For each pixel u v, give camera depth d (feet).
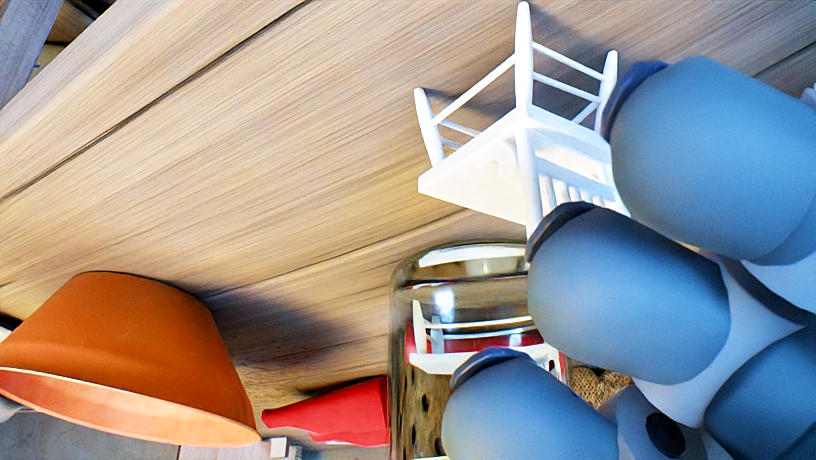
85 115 0.742
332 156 0.762
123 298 0.997
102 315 0.947
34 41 2.397
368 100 0.687
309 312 1.135
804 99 0.248
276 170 0.790
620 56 0.623
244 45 0.640
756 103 0.219
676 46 0.609
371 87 0.672
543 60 0.632
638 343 0.263
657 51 0.615
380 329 1.185
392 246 0.923
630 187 0.238
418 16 0.600
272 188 0.821
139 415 1.177
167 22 0.625
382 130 0.721
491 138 0.538
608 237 0.284
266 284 1.054
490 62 0.637
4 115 0.894
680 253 0.280
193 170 0.805
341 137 0.735
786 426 0.224
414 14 0.599
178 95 0.701
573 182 0.505
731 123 0.215
